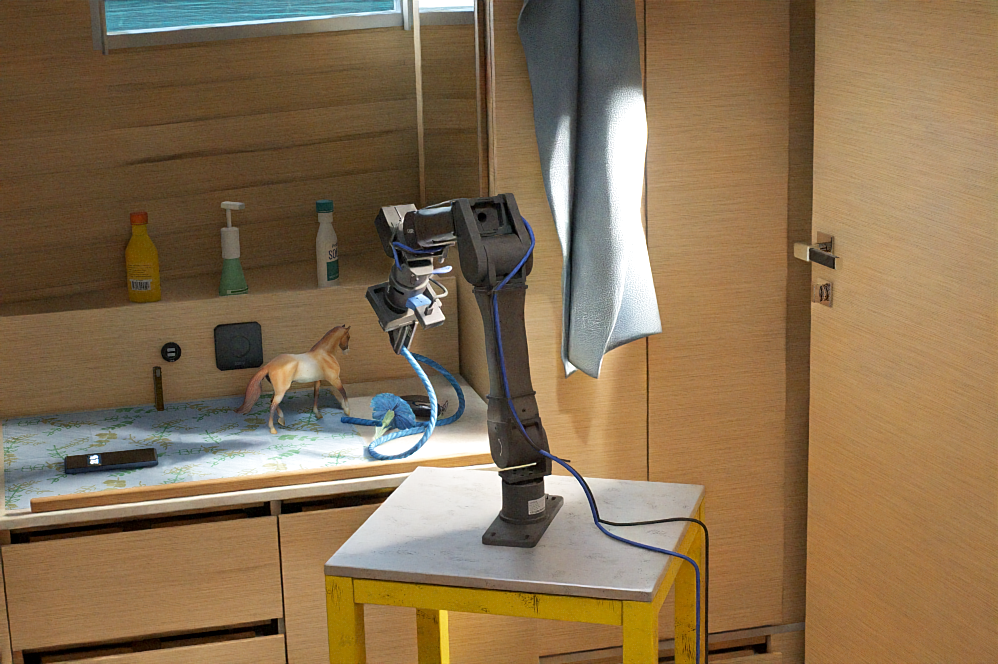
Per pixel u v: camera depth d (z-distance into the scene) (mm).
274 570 2894
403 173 3791
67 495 2779
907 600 2979
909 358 2891
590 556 2508
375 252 3772
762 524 3343
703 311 3212
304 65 3652
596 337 2994
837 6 2964
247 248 3650
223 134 3593
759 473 3316
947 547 2854
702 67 3104
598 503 2706
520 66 3025
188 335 3300
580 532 2595
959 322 2754
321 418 3190
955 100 2696
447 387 3354
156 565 2843
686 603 2785
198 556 2857
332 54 3678
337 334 3170
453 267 3440
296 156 3672
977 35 2628
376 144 3752
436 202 3469
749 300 3229
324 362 3142
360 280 3534
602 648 3351
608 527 2611
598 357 2998
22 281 3441
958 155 2706
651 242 3157
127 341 3275
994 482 2718
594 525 2620
